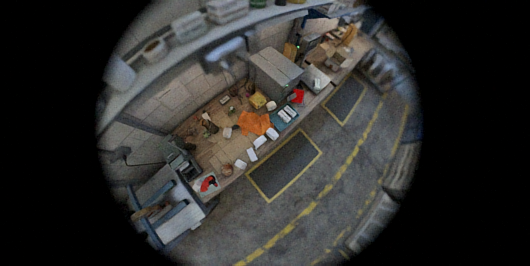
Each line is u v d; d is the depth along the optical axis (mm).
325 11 793
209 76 908
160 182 1090
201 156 962
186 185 1143
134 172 968
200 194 857
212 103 1123
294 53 941
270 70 878
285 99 1148
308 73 1191
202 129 1038
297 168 1758
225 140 1008
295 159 1803
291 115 1048
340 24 954
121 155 649
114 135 560
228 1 367
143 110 654
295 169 1753
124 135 634
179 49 380
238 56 461
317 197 1615
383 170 1717
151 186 1065
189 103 971
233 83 1215
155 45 363
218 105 1117
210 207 1277
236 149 986
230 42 433
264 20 462
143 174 1128
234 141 1007
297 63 1314
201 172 906
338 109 2100
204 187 698
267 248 1354
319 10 823
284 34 1090
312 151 1843
